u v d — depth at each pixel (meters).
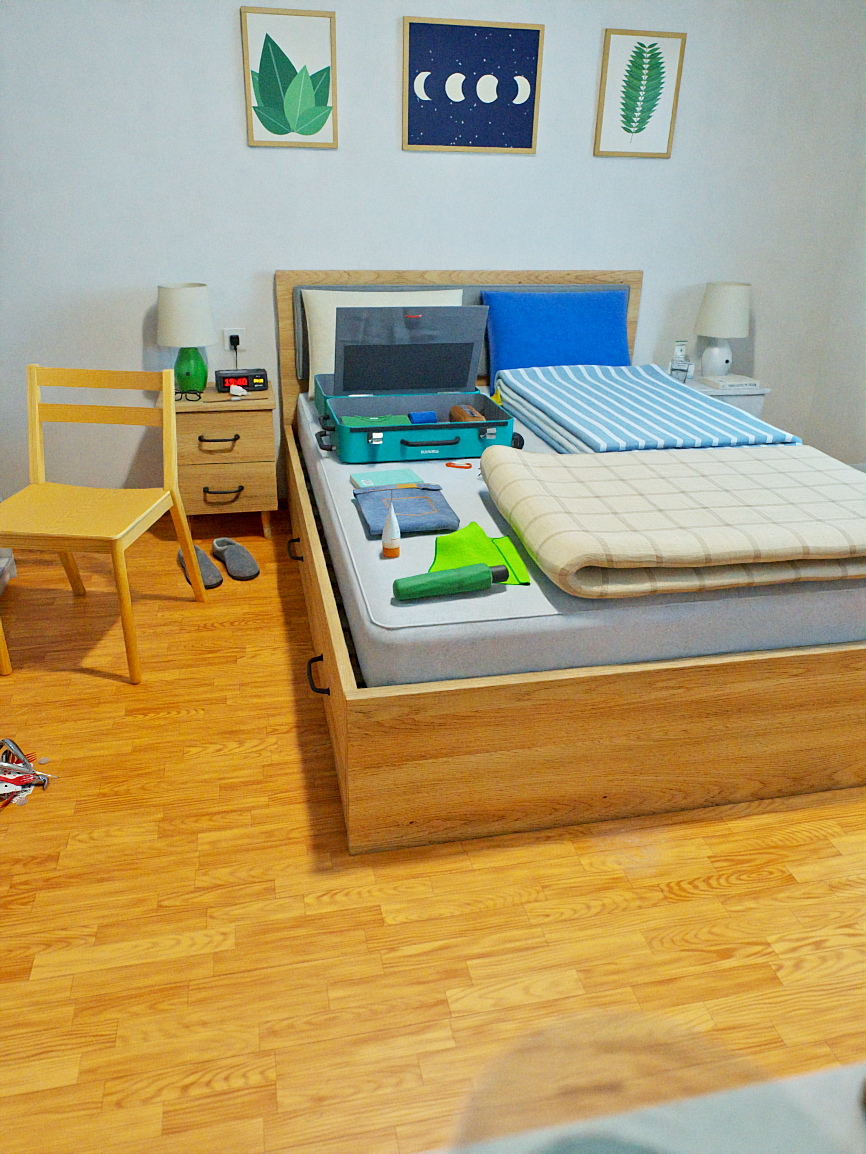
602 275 3.442
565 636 1.720
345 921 1.643
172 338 3.026
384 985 1.516
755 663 1.804
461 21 2.987
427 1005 1.481
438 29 2.987
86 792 1.966
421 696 1.661
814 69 3.324
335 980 1.523
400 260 3.308
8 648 2.543
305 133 3.039
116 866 1.760
